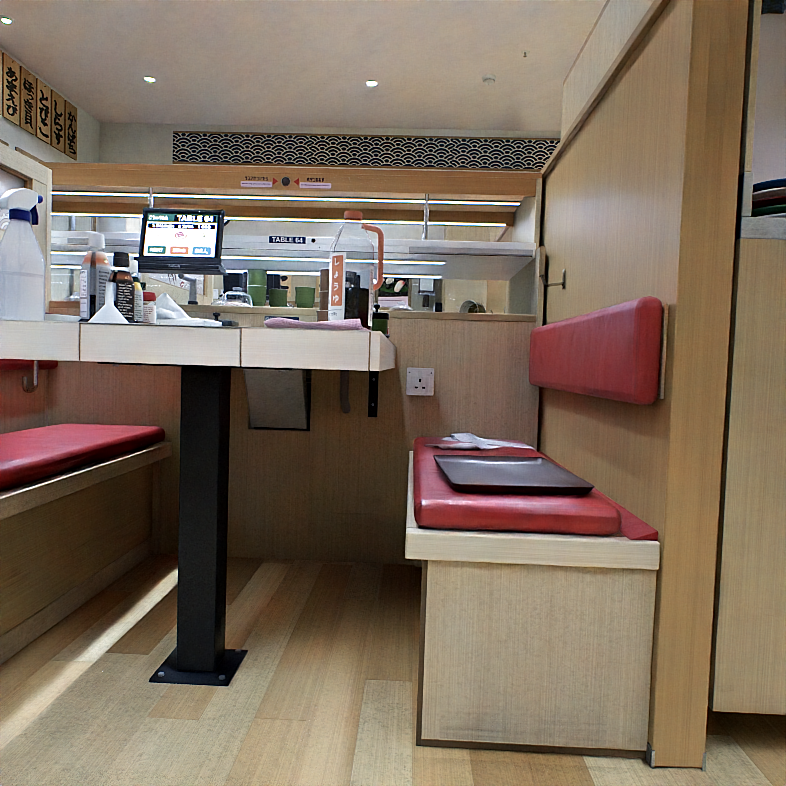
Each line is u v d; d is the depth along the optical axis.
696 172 1.025
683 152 1.035
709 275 1.032
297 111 5.700
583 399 1.584
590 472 1.501
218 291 6.165
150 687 1.280
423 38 4.350
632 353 1.084
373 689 1.301
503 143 5.990
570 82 2.283
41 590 1.480
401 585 1.916
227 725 1.157
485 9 3.972
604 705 1.093
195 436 1.313
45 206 2.090
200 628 1.332
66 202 2.699
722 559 1.072
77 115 5.732
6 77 4.705
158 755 1.063
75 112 5.660
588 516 1.081
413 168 6.027
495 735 1.103
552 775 1.045
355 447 2.105
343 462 2.108
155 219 2.017
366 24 4.194
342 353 1.078
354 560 2.122
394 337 2.083
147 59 4.792
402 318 2.081
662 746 1.071
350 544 2.120
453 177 2.160
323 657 1.434
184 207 2.681
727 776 1.057
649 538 1.079
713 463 1.046
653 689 1.082
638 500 1.183
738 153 1.021
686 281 1.034
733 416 1.060
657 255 1.131
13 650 1.388
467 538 1.077
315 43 4.467
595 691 1.093
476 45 4.422
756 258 1.047
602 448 1.414
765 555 1.069
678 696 1.066
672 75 1.092
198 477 1.317
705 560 1.053
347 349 1.078
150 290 2.942
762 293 1.049
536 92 5.145
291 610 1.697
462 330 2.073
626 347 1.111
